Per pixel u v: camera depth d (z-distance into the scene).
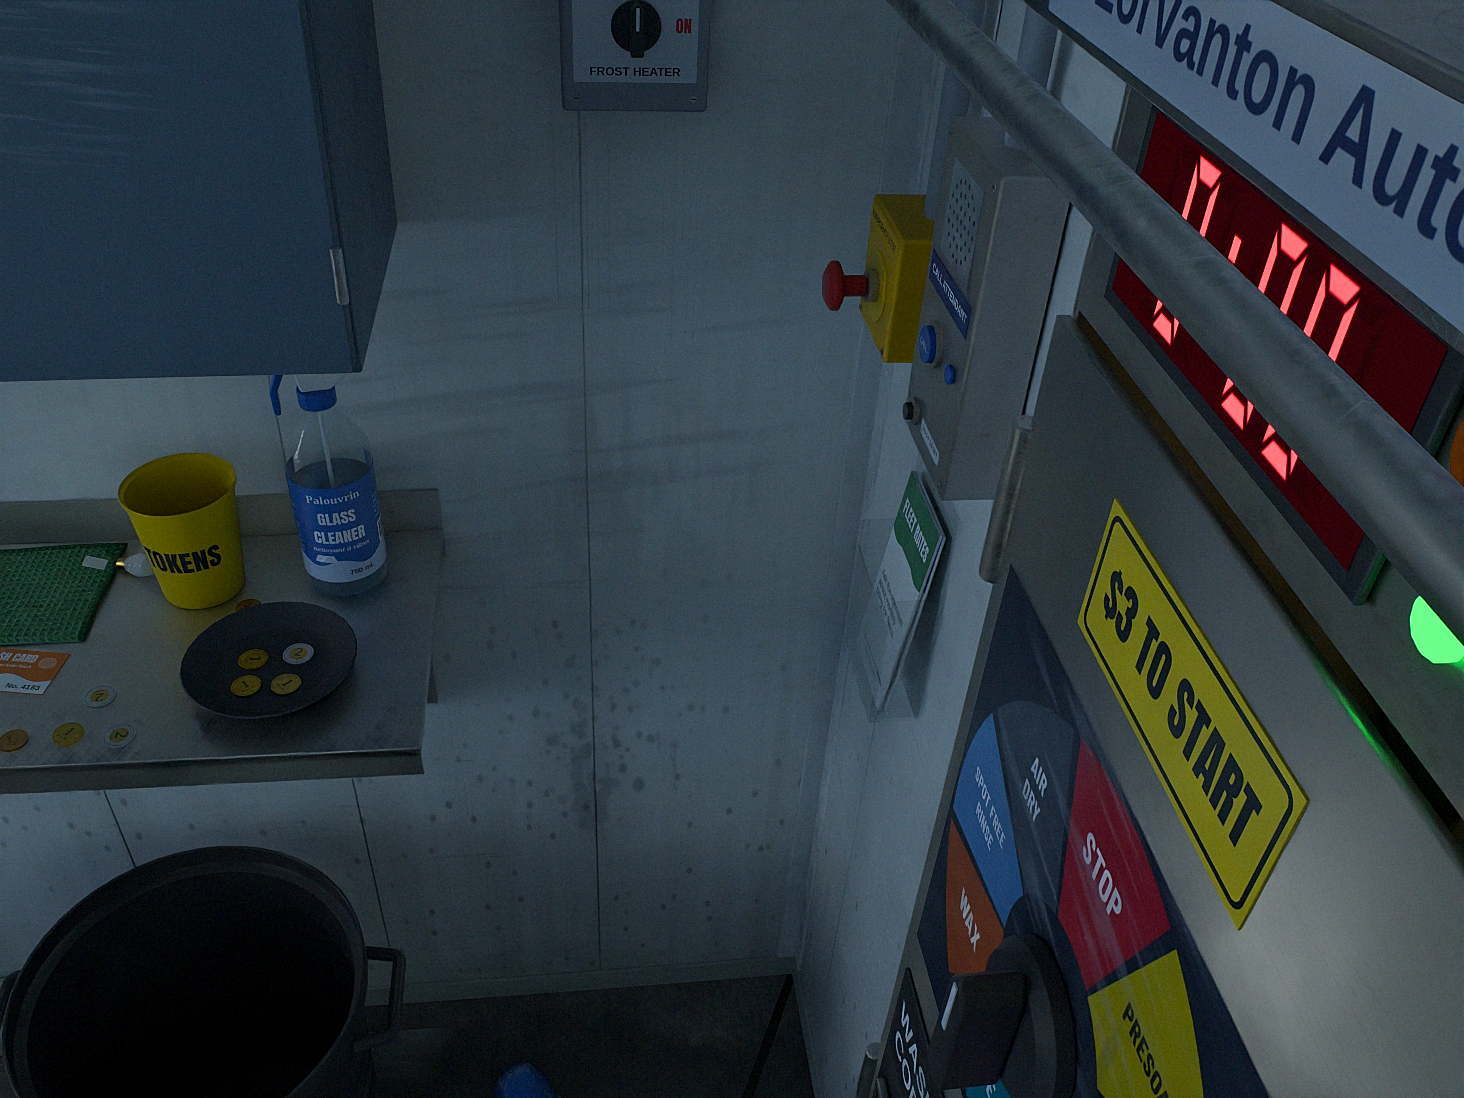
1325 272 0.219
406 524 1.271
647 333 1.174
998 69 0.180
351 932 1.414
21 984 1.309
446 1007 1.810
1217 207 0.255
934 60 1.016
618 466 1.266
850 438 1.276
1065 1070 0.338
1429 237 0.154
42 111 0.707
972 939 0.430
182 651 1.110
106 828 1.506
